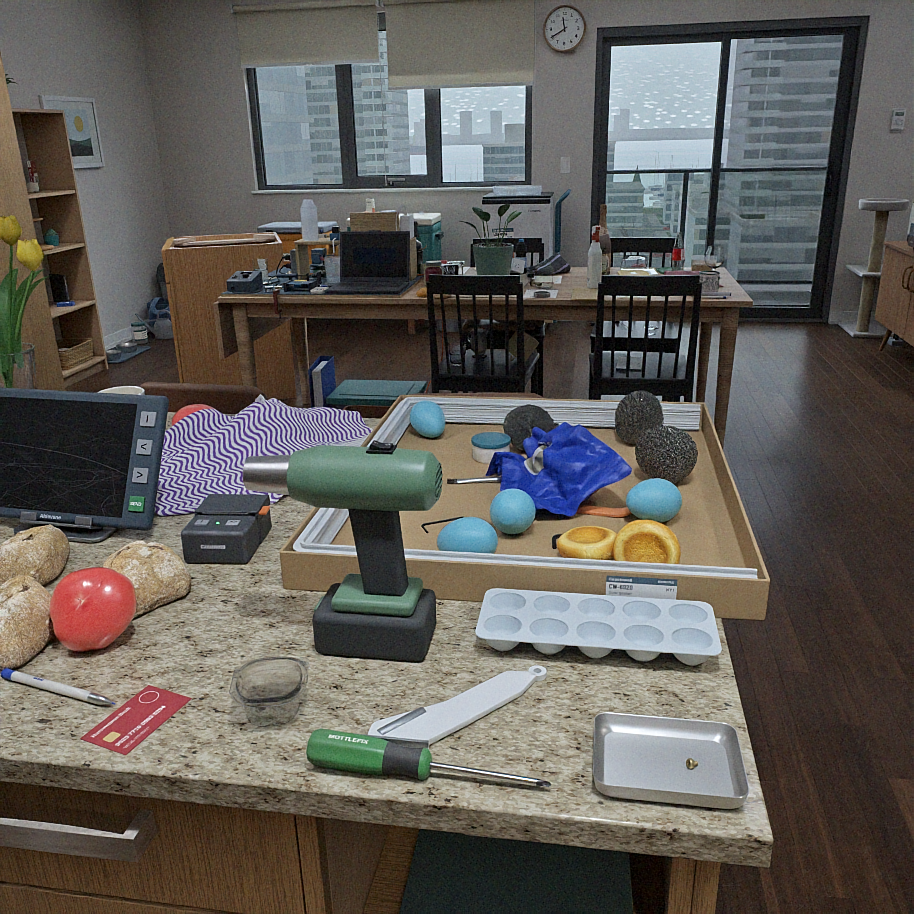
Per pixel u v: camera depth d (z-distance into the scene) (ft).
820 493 11.367
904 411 14.488
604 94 20.326
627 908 2.940
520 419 4.479
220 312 12.607
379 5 20.154
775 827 5.987
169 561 3.243
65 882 2.721
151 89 21.776
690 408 4.792
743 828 2.113
